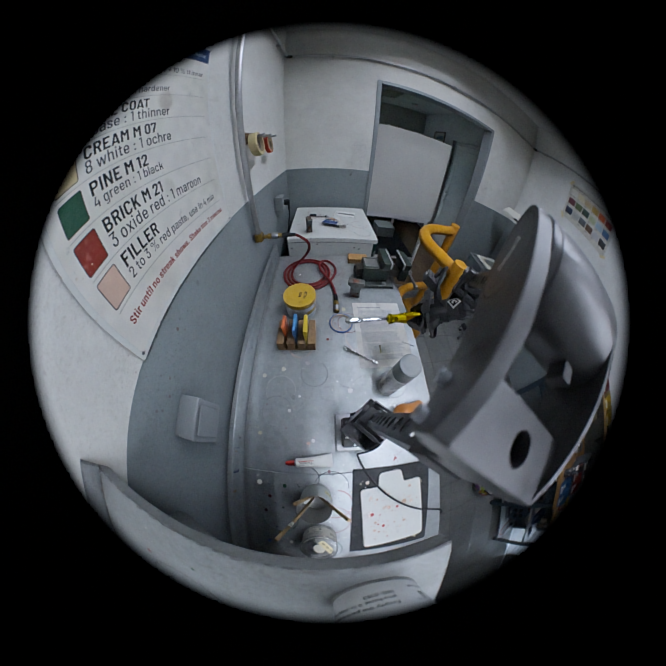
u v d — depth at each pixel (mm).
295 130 758
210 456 290
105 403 83
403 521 280
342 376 583
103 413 74
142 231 143
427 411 54
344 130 772
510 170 659
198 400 248
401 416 168
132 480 69
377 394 547
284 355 620
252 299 664
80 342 59
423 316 413
